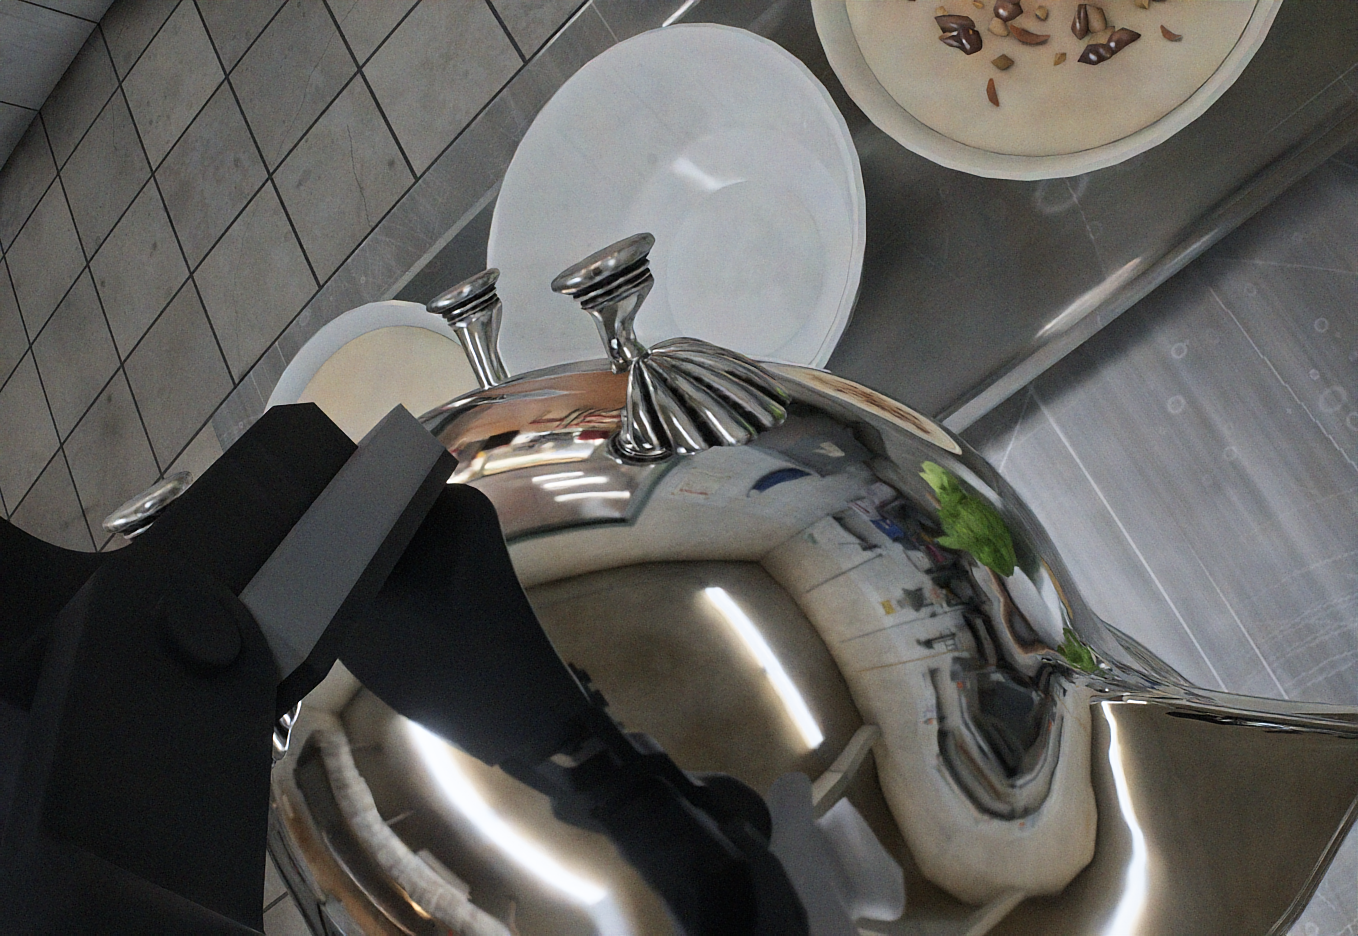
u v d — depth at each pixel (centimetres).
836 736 9.8
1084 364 36.1
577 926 10.2
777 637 10.0
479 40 159.7
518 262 40.6
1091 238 36.0
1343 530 32.2
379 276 50.6
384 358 43.9
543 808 10.1
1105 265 35.8
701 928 10.0
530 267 40.8
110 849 5.8
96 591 6.8
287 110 178.3
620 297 11.1
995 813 10.2
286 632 8.0
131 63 200.5
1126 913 10.1
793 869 9.9
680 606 10.1
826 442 11.1
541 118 39.5
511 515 10.9
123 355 196.1
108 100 203.4
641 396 11.1
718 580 10.1
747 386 11.3
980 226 37.8
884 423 11.5
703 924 10.0
